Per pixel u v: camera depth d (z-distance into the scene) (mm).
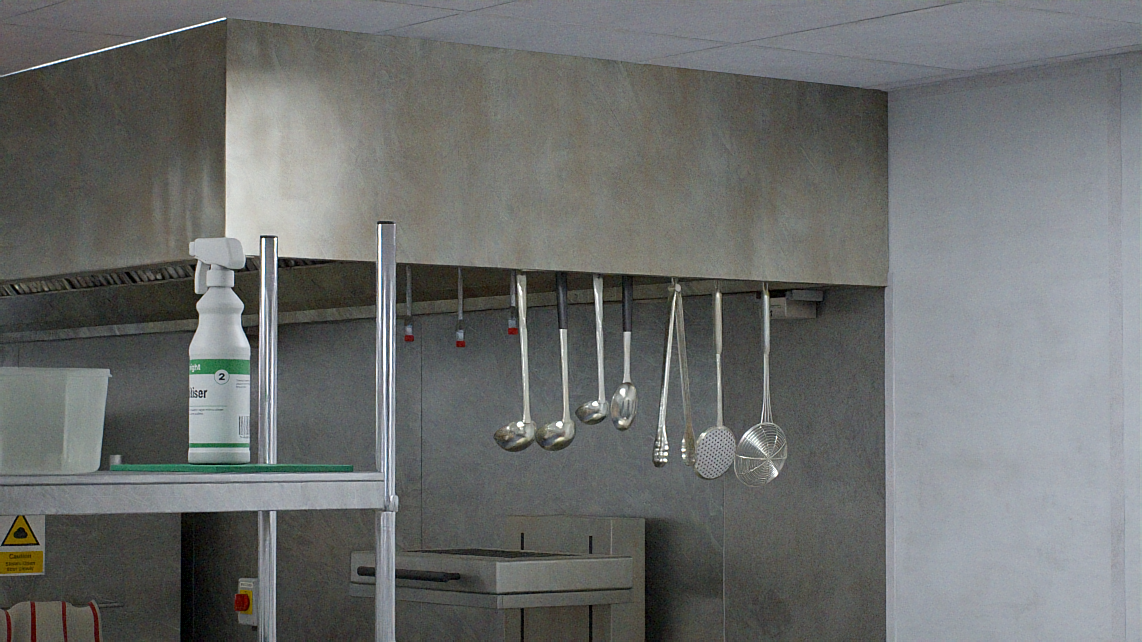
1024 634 5154
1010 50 4938
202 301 3350
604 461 6241
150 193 4761
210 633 7735
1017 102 5207
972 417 5282
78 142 4999
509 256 4899
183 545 7881
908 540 5419
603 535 5988
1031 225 5168
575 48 4913
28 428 8755
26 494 2973
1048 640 5103
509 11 4491
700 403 5962
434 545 6808
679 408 6022
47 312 8372
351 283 6914
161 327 7856
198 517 7812
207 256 3368
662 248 5121
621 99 5072
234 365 3335
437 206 4806
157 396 8038
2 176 5266
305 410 7339
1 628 7232
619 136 5066
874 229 5463
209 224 4583
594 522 6016
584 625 6036
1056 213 5116
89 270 4947
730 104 5239
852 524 5551
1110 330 4995
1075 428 5062
